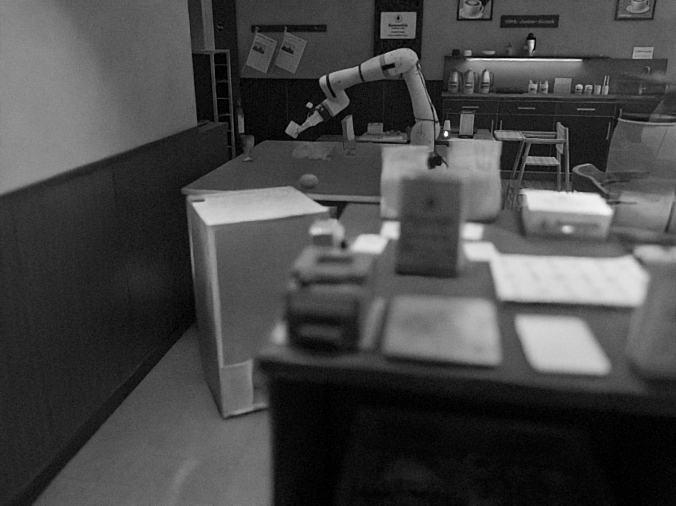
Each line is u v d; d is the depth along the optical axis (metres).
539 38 6.546
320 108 3.392
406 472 1.490
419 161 1.887
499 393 1.045
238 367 2.383
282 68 7.145
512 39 6.596
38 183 1.940
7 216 1.812
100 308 2.353
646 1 6.230
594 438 1.642
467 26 6.632
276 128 7.404
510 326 1.221
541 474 1.496
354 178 3.101
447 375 1.051
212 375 2.538
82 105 2.162
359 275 1.170
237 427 2.399
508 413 1.662
